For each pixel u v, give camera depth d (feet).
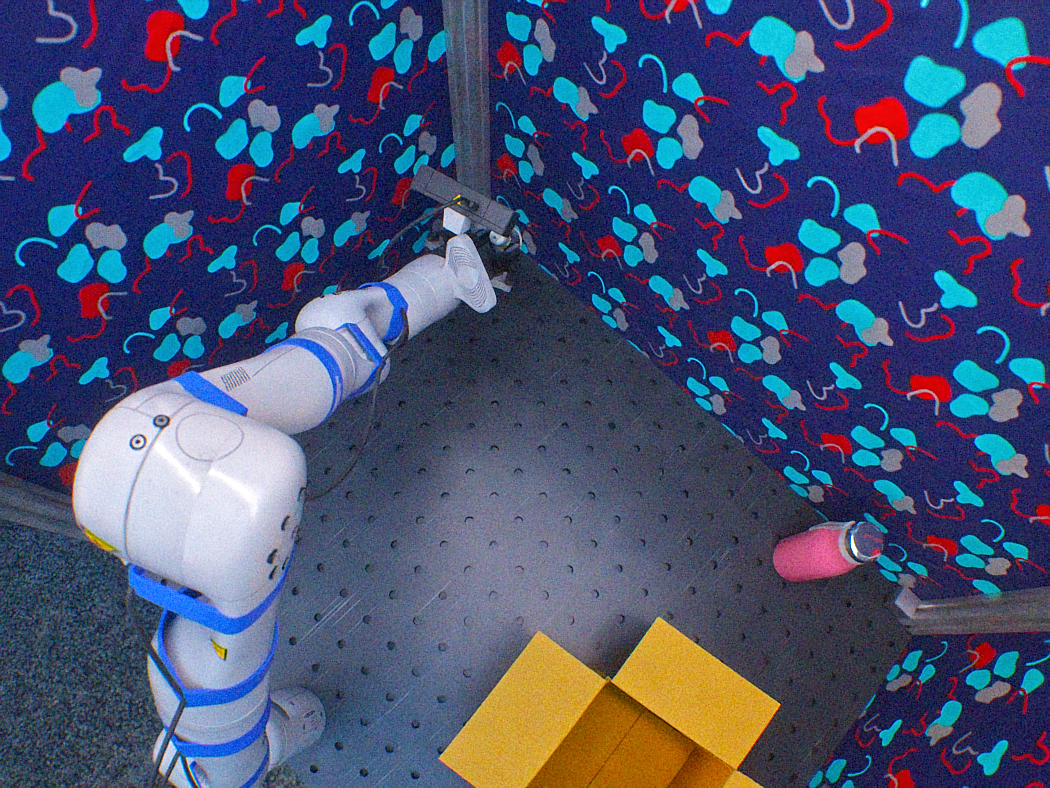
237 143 1.915
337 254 2.833
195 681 1.093
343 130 2.267
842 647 2.776
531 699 2.185
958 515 2.135
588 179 2.528
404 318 1.930
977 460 1.873
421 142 2.695
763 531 2.978
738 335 2.516
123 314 2.028
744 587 2.879
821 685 2.710
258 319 2.708
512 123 2.630
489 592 2.844
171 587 2.780
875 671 2.734
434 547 2.910
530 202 3.026
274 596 1.030
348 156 2.400
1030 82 1.001
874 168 1.481
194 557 0.823
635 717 2.638
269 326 2.812
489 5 2.134
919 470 2.165
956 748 1.879
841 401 2.279
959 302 1.544
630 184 2.346
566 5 1.869
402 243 3.202
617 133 2.181
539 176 2.790
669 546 2.943
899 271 1.651
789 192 1.779
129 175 1.658
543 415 3.159
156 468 0.816
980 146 1.192
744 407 2.875
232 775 1.461
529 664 2.230
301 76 1.912
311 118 2.094
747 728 2.129
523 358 3.267
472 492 3.009
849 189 1.596
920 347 1.777
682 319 2.758
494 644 2.797
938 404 1.869
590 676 2.222
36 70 1.195
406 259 3.351
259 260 2.436
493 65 2.408
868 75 1.299
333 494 2.981
